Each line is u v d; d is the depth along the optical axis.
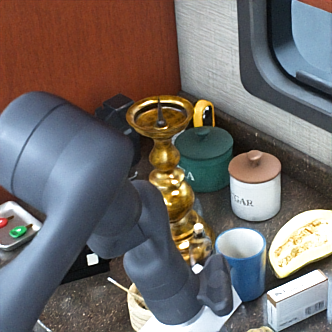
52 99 0.743
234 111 1.830
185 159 1.695
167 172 1.512
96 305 1.496
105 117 1.830
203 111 1.796
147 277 1.086
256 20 1.658
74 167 0.708
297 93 1.660
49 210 0.722
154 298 1.115
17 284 0.720
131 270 1.094
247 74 1.729
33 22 1.622
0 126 0.725
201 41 1.815
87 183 0.710
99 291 1.523
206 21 1.773
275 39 1.695
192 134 1.741
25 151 0.717
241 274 1.433
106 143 0.720
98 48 1.745
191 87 1.914
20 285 0.720
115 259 1.588
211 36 1.781
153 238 1.081
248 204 1.620
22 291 0.722
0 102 1.645
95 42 1.734
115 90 1.818
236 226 1.634
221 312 1.118
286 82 1.692
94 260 1.537
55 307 1.500
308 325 1.417
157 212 1.034
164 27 1.837
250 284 1.448
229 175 1.730
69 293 1.525
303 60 1.720
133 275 1.093
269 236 1.603
